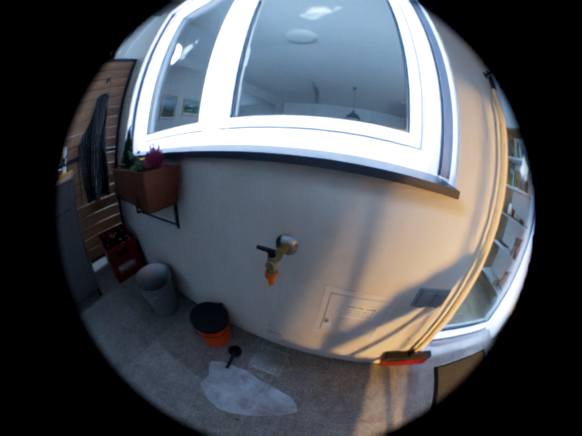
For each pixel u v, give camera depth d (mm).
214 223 618
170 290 728
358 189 429
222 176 549
